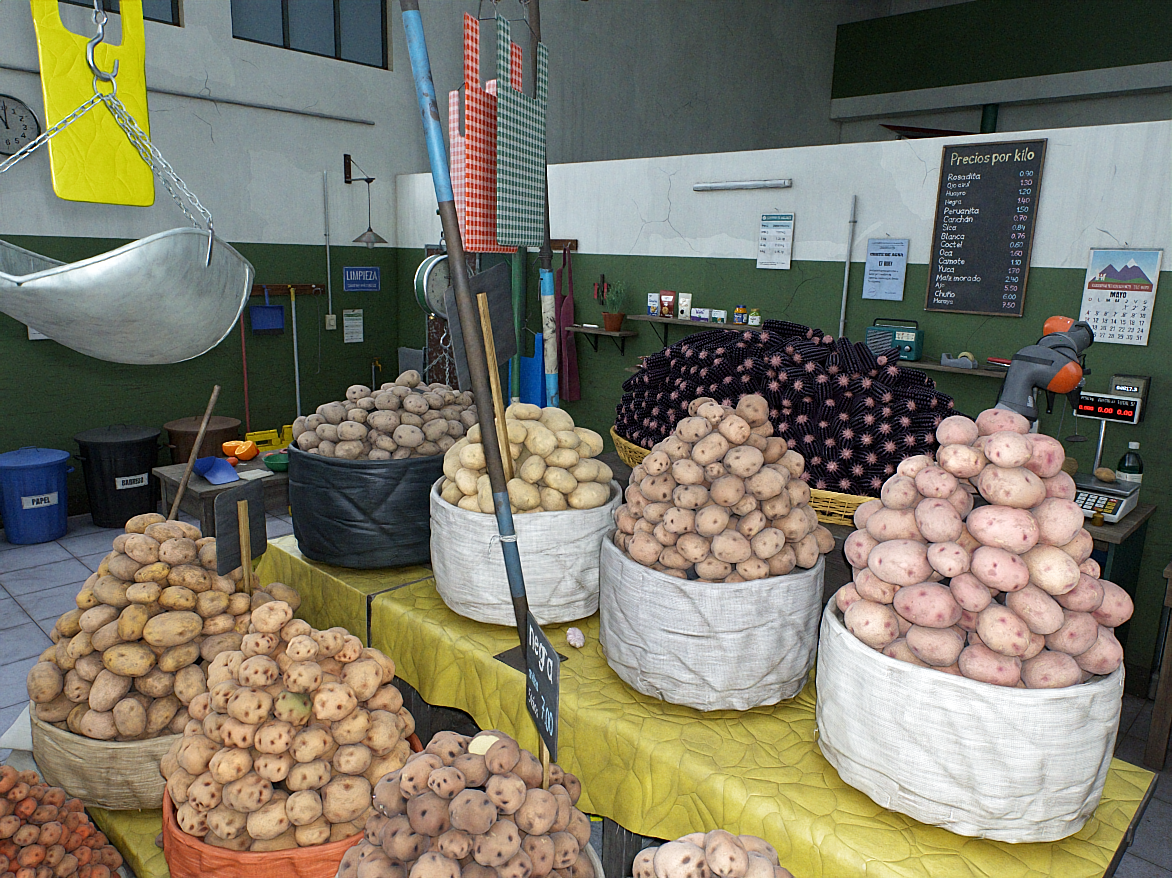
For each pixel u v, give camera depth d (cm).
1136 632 365.7
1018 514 128.5
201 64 574.2
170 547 208.6
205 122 582.1
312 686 168.2
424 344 698.2
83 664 200.1
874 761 137.0
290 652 169.9
